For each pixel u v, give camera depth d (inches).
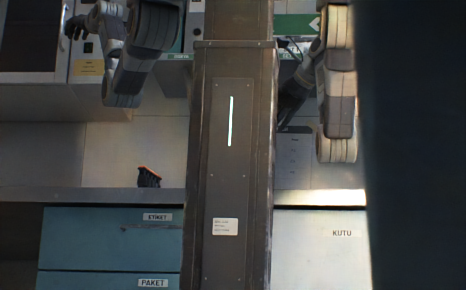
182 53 130.07
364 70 6.56
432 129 7.39
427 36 6.04
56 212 111.69
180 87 137.79
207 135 87.97
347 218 107.88
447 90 6.74
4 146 142.07
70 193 111.21
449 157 7.91
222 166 86.98
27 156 141.26
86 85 130.01
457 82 6.62
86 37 130.43
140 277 108.56
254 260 84.54
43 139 141.72
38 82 130.18
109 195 110.65
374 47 6.21
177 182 137.76
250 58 89.68
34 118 141.48
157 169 138.60
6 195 111.97
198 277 84.51
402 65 6.42
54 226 111.26
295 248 107.59
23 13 139.77
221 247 84.98
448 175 8.30
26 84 130.85
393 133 7.50
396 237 10.06
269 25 91.17
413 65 6.41
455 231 9.77
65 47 131.15
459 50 6.19
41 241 110.93
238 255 84.68
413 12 5.77
